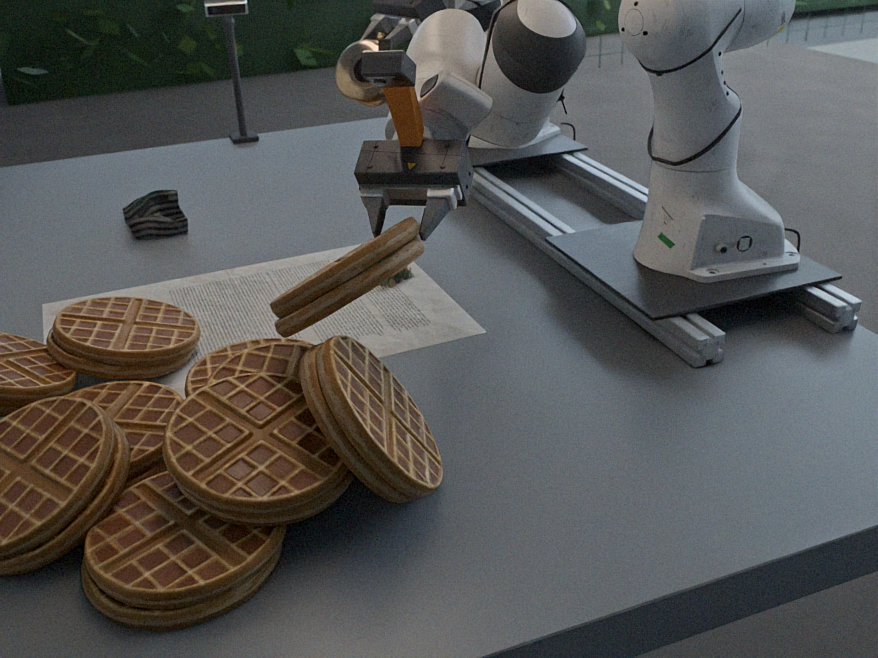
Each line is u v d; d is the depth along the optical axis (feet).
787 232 12.039
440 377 3.504
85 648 2.333
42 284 4.473
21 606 2.478
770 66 21.480
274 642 2.326
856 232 11.945
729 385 3.367
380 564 2.572
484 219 5.052
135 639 2.354
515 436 3.122
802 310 3.828
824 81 19.859
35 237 5.075
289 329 2.823
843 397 3.263
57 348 3.455
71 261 4.731
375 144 3.064
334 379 2.545
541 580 2.490
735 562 2.523
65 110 20.224
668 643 2.566
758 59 22.268
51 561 2.549
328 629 2.359
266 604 2.449
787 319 3.826
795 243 11.690
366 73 2.730
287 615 2.409
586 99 19.223
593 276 3.969
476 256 4.577
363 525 2.729
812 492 2.786
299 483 2.544
